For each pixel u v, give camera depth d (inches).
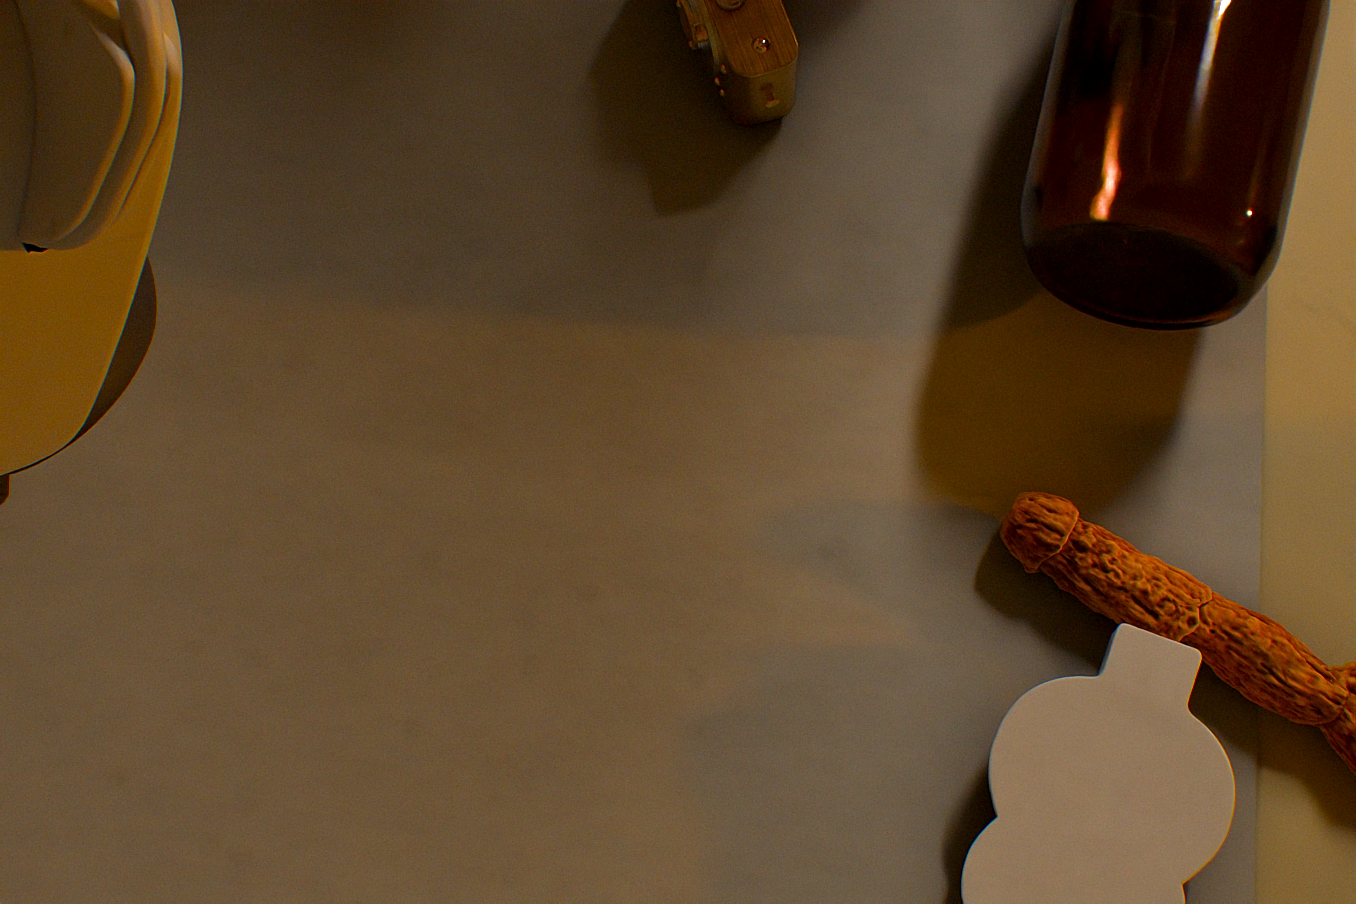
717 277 26.89
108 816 24.89
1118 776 25.21
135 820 24.90
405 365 26.33
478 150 27.02
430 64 27.23
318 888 24.88
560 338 26.56
